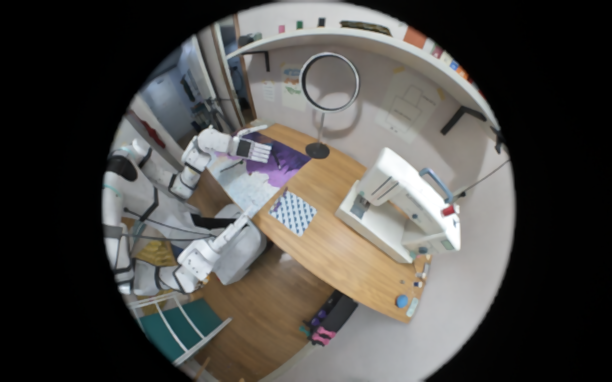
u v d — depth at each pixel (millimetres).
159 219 187
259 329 696
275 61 298
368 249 403
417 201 189
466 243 214
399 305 277
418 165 366
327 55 160
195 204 1155
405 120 274
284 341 663
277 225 418
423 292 318
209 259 220
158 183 229
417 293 316
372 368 164
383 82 212
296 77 360
